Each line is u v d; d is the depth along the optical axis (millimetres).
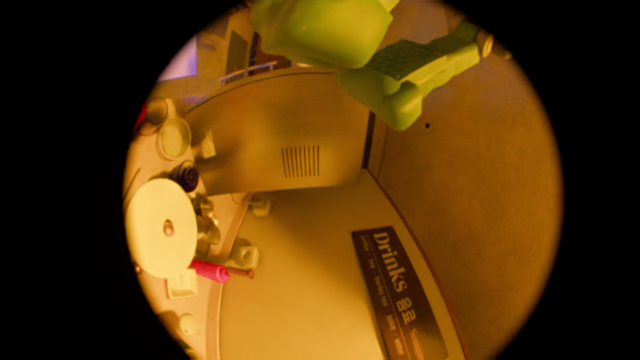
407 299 300
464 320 292
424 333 184
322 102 246
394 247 477
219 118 181
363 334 222
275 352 133
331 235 524
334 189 787
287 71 173
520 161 145
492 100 182
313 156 331
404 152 1110
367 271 395
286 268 383
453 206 627
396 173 1295
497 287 192
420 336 179
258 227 503
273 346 148
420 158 909
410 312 260
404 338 188
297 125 270
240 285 279
